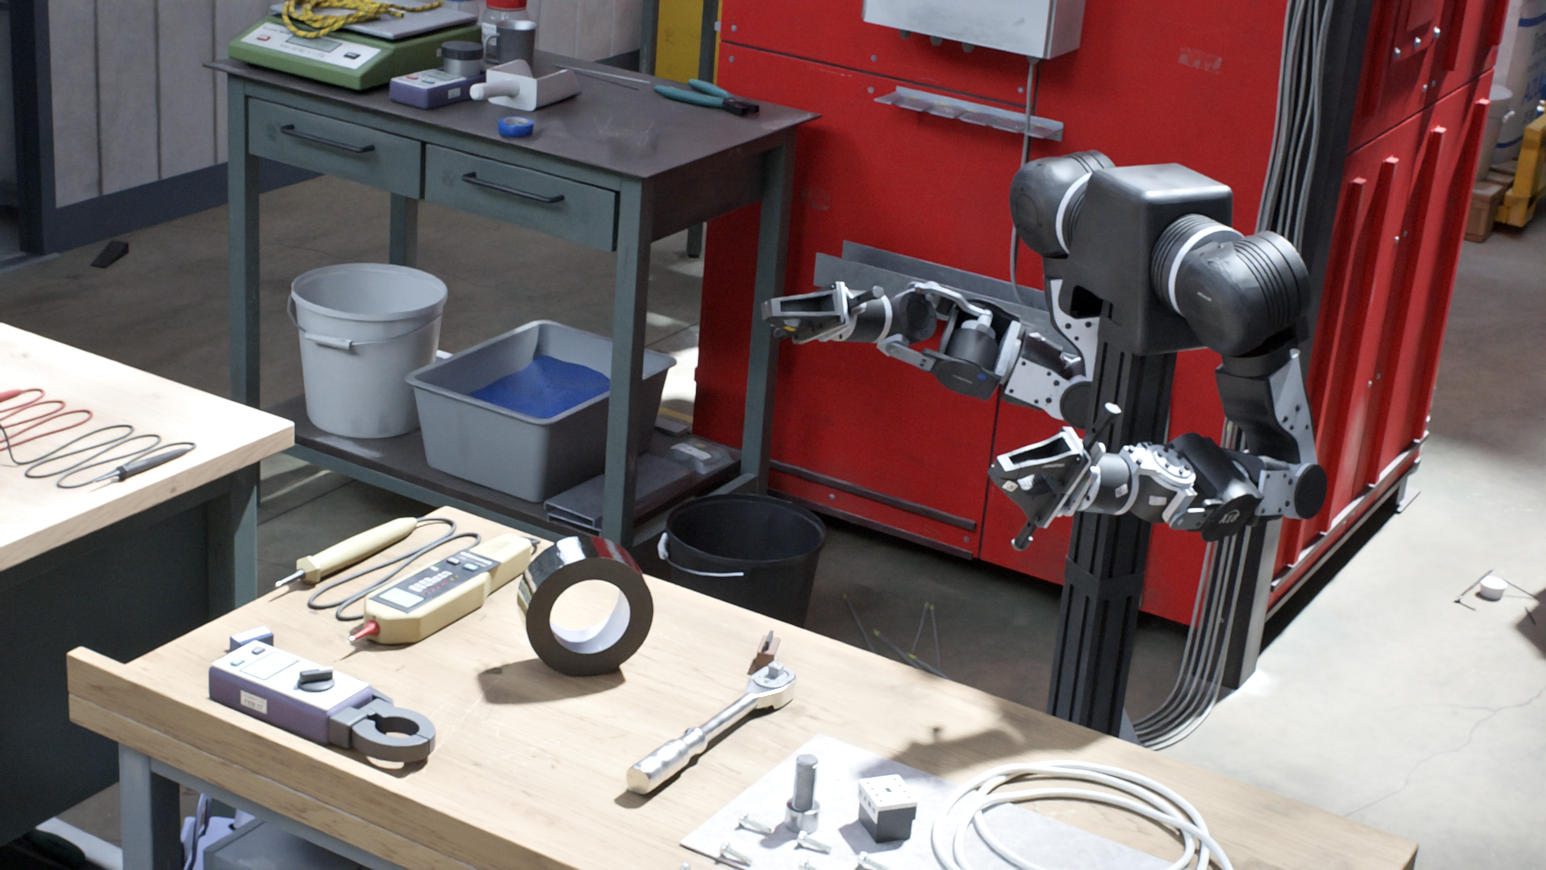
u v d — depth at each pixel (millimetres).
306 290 4320
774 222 4131
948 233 4105
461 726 2135
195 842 2512
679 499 4159
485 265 5859
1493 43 4467
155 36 5795
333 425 4266
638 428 3889
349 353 4188
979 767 2142
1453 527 4809
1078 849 2019
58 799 2588
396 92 3929
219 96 6028
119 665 2106
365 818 1975
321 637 2271
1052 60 3908
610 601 2393
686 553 3827
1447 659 4243
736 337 4405
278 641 2257
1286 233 3735
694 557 3815
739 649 2318
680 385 5201
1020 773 2128
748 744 2147
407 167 3942
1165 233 2338
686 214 3923
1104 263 2393
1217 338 2272
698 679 2254
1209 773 2165
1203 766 3809
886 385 4262
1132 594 2546
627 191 3720
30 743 2526
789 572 3819
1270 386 2296
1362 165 3926
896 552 4478
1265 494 2310
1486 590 4499
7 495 2417
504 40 4137
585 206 3771
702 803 2045
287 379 5046
